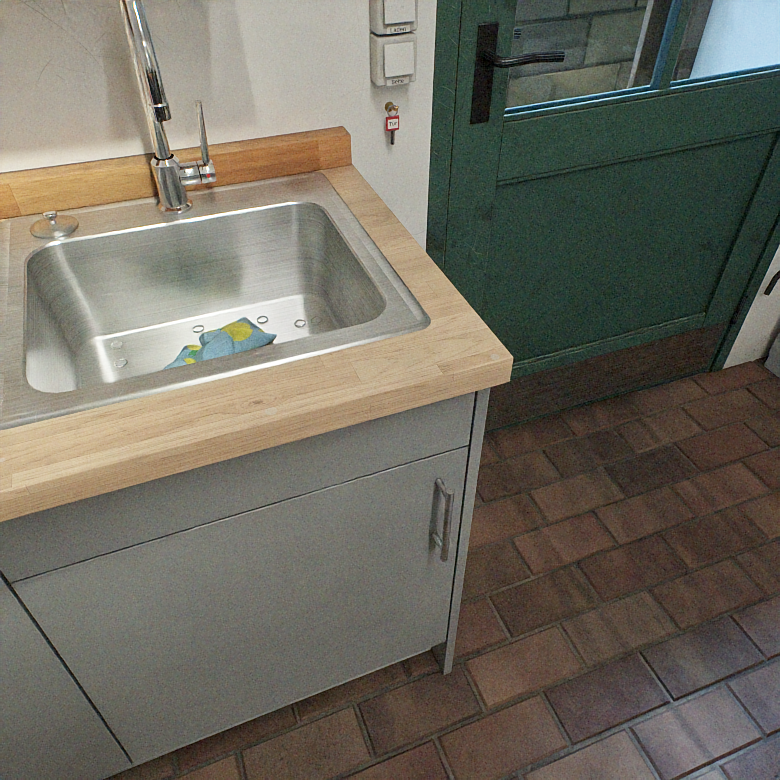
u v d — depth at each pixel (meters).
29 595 0.805
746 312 2.016
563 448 1.919
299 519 0.905
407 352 0.801
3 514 0.661
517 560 1.642
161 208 1.052
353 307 1.024
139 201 1.080
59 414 0.719
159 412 0.724
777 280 1.914
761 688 1.418
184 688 1.071
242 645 1.055
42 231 0.995
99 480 0.678
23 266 0.937
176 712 1.110
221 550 0.885
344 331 0.828
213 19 1.014
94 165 1.059
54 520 0.744
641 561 1.641
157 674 1.017
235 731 1.350
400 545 1.041
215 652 1.038
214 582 0.924
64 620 0.858
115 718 1.051
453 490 0.928
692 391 2.099
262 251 1.114
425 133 1.258
